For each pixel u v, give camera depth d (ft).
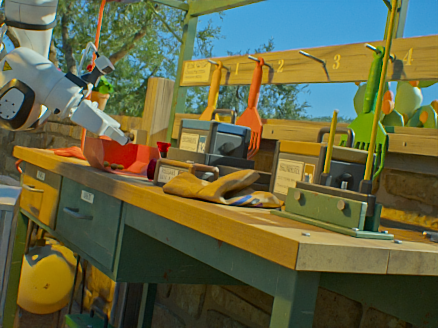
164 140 8.095
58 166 5.365
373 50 4.490
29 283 8.250
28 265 8.288
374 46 4.765
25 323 9.577
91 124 4.185
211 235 2.991
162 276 4.422
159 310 8.145
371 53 4.784
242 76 6.383
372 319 4.900
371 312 4.928
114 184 4.173
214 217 2.987
